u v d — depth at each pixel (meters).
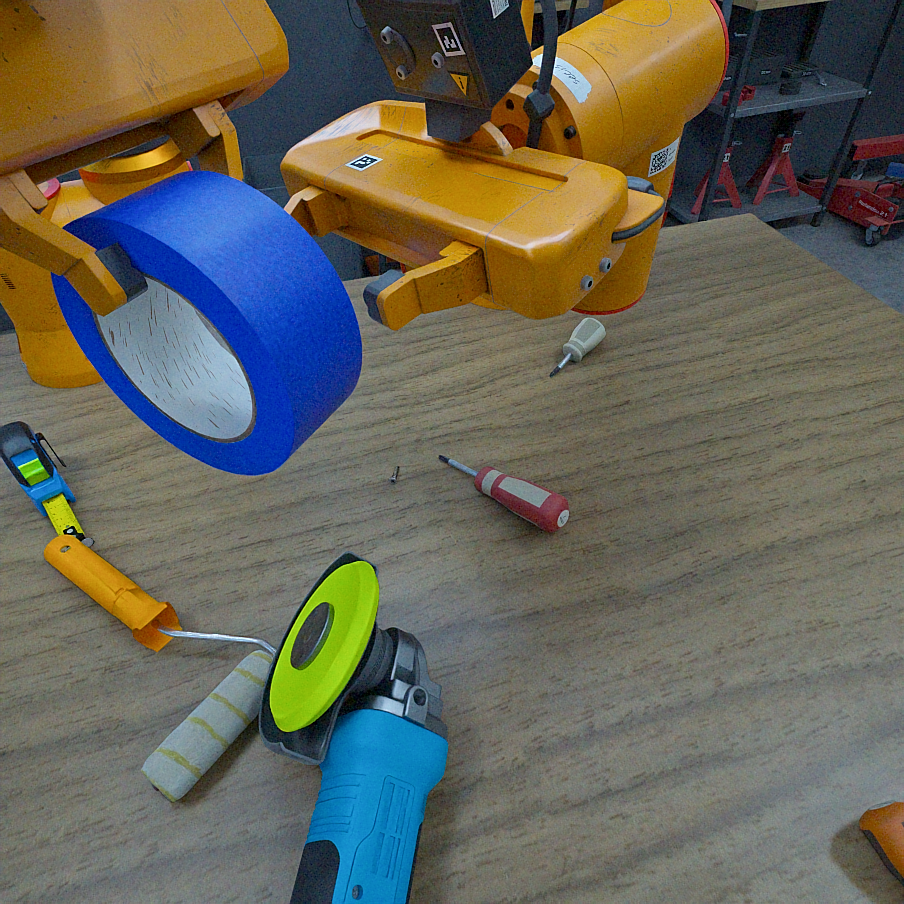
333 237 2.336
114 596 0.525
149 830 0.427
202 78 0.239
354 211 0.334
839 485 0.621
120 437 0.717
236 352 0.227
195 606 0.551
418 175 0.304
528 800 0.430
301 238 0.236
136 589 0.534
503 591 0.549
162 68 0.227
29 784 0.452
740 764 0.441
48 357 0.765
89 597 0.563
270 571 0.575
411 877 0.362
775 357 0.774
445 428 0.706
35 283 0.709
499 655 0.506
